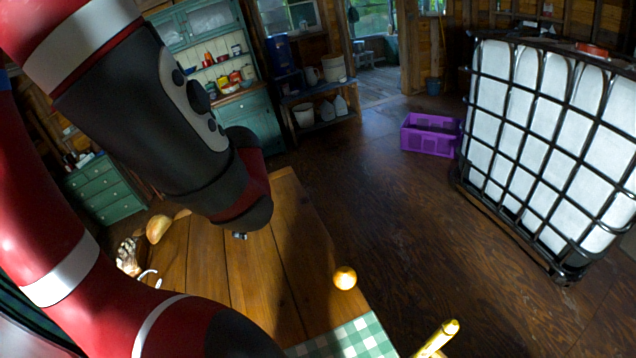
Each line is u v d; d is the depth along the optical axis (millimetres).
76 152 2066
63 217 158
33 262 119
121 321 166
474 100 1188
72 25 67
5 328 60
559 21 1619
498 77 950
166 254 779
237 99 2134
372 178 2024
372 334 458
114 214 2256
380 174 2043
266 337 193
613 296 682
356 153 2381
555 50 592
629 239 831
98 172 1931
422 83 3479
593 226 656
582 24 1413
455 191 1685
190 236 831
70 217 169
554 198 870
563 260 848
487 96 1096
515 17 2190
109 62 92
